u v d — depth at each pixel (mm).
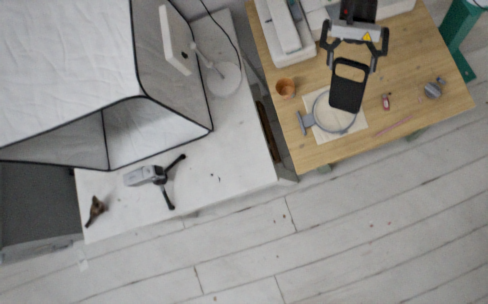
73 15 655
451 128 1763
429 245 1592
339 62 667
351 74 1054
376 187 1675
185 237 1587
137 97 603
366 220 1629
